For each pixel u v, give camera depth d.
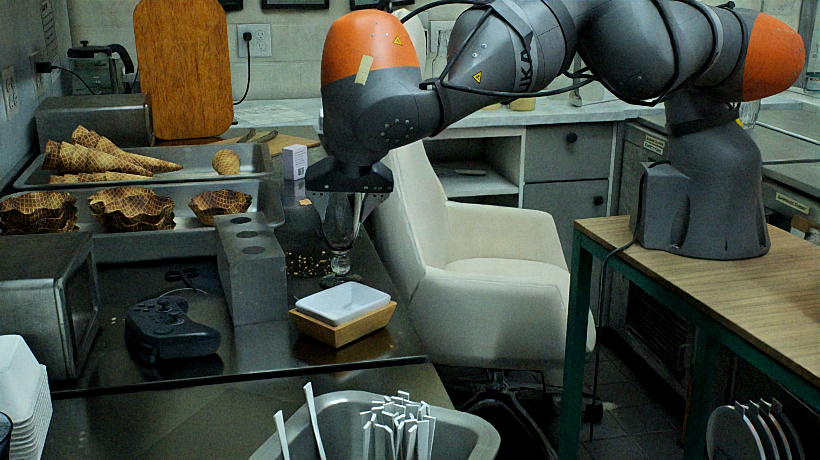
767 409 2.027
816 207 1.927
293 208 1.762
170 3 2.267
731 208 1.531
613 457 2.477
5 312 1.004
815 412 1.981
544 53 1.107
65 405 1.004
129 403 1.009
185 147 2.021
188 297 1.314
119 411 0.991
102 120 2.106
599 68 1.190
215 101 2.388
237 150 2.047
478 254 2.737
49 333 1.022
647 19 1.145
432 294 2.132
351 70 1.025
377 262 1.460
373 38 1.029
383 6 2.761
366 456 0.632
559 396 2.586
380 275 1.402
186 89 2.352
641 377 2.938
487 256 2.736
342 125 1.079
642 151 2.739
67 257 1.076
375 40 1.029
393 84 1.022
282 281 1.217
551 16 1.116
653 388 2.865
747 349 1.263
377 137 1.046
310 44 2.999
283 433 0.655
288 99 3.021
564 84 3.139
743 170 1.522
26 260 1.066
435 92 1.038
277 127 2.552
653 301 2.865
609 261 1.643
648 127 2.759
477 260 2.687
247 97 3.012
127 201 1.531
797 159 2.244
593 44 1.182
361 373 1.080
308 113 2.767
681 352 2.712
